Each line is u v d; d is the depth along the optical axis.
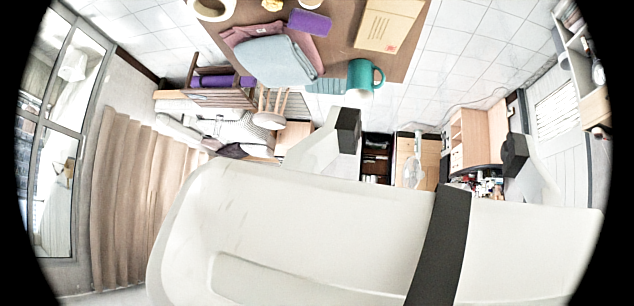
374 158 4.080
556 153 1.446
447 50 1.743
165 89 2.856
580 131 1.133
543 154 1.639
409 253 0.077
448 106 2.711
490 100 2.354
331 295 0.075
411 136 3.751
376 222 0.085
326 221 0.088
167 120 2.666
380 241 0.081
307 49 0.704
